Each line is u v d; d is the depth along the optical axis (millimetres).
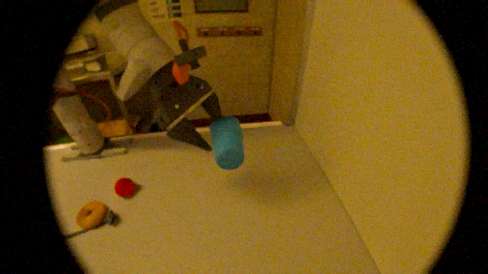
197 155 566
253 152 587
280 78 1547
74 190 416
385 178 291
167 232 361
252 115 2095
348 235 368
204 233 368
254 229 382
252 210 420
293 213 416
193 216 399
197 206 421
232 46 1529
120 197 420
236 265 319
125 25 196
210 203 430
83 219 327
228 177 499
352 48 333
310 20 463
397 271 254
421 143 216
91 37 1123
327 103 463
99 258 292
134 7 201
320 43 448
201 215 402
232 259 328
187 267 308
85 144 483
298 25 1051
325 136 493
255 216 407
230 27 1400
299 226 389
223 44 1499
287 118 1500
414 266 220
